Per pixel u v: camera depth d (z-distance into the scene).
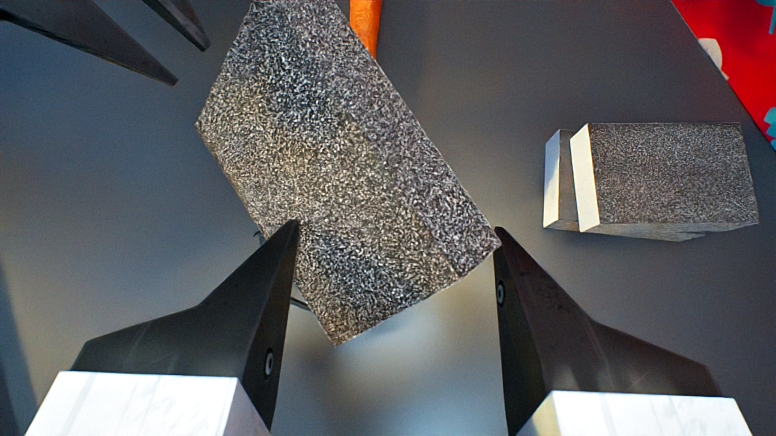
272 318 0.117
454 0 0.367
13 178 0.328
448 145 0.338
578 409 0.089
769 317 0.313
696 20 0.356
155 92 0.345
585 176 0.289
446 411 0.296
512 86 0.350
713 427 0.087
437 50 0.356
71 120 0.339
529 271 0.124
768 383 0.303
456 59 0.355
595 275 0.318
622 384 0.095
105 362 0.096
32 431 0.084
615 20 0.365
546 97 0.348
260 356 0.107
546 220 0.320
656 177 0.278
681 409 0.089
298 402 0.296
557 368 0.097
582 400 0.090
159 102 0.343
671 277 0.318
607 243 0.323
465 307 0.311
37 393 0.295
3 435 0.289
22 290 0.310
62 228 0.320
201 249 0.318
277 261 0.125
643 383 0.095
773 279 0.319
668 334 0.309
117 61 0.124
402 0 0.366
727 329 0.310
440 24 0.362
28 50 0.352
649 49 0.359
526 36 0.360
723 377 0.303
